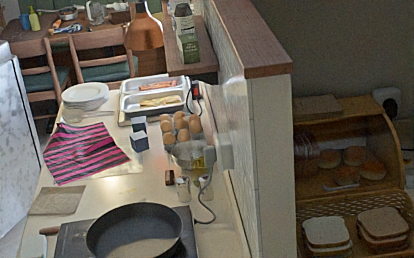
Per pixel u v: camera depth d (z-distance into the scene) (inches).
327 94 66.92
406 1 64.39
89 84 93.44
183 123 78.05
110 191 67.81
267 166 41.75
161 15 180.50
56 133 80.71
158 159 73.42
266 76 38.38
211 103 78.74
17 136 120.27
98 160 74.58
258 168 41.75
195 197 64.83
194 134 76.59
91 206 65.37
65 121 86.74
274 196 43.02
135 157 74.45
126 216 57.49
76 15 161.30
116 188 68.26
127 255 52.79
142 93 88.01
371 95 69.39
